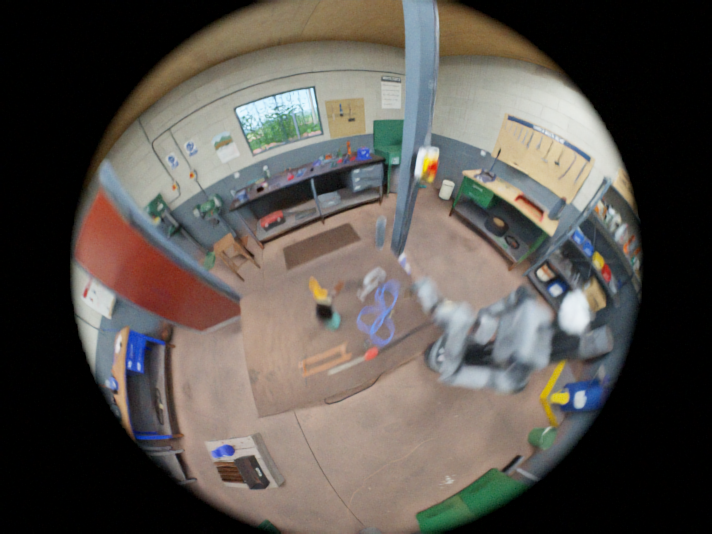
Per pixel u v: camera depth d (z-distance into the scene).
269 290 0.884
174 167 1.116
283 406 0.503
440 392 1.036
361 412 1.014
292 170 2.047
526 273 1.504
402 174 0.667
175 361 1.181
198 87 0.585
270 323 0.756
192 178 1.365
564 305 0.241
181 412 0.761
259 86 1.007
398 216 0.882
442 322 0.443
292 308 0.805
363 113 1.828
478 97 1.166
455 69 1.062
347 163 1.945
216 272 2.120
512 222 1.803
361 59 1.103
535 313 0.403
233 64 0.598
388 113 1.955
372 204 2.765
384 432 0.884
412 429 0.870
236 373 1.213
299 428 0.921
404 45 0.886
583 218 0.587
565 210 0.927
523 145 1.070
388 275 0.883
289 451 0.763
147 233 0.339
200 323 0.923
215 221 1.771
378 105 1.796
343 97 1.548
